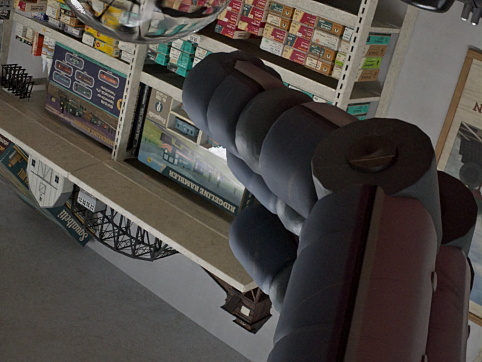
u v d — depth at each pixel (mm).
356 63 1996
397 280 69
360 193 76
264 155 91
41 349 2528
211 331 2895
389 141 81
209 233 2288
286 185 88
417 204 76
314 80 2111
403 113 2246
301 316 67
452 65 2121
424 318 69
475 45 2066
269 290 147
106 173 2525
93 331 2711
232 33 2269
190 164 2495
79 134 2875
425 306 70
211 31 2562
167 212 2360
